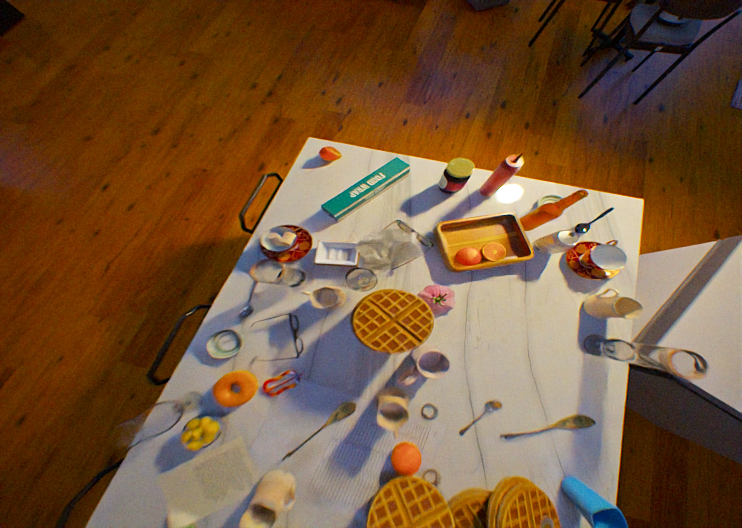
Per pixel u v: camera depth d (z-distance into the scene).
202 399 0.608
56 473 1.261
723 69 2.074
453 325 0.660
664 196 1.728
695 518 1.217
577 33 2.192
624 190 1.741
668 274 0.833
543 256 0.716
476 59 2.097
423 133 1.876
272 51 2.116
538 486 0.560
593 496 0.499
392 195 0.771
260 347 0.642
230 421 0.594
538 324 0.661
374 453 0.576
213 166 1.786
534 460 0.574
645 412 1.194
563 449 0.580
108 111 1.926
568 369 0.630
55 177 1.756
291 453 0.565
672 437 1.314
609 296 0.683
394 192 0.774
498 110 1.941
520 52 2.123
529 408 0.604
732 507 1.230
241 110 1.933
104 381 1.382
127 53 2.104
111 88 1.993
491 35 2.181
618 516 0.477
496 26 2.214
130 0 2.298
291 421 0.594
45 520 1.206
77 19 2.222
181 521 0.529
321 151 0.746
